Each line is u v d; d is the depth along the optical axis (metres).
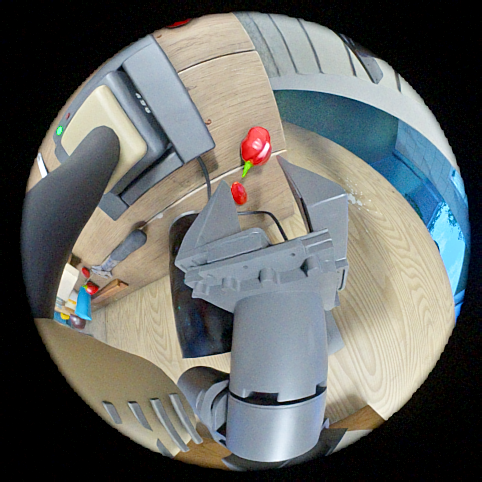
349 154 0.369
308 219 0.072
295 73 0.295
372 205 0.261
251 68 0.081
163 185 0.174
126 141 0.059
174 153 0.109
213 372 0.088
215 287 0.078
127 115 0.053
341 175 0.334
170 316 0.288
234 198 0.218
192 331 0.125
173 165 0.116
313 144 0.448
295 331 0.054
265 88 0.107
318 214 0.061
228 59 0.066
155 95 0.057
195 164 0.169
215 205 0.109
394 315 0.141
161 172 0.116
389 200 0.246
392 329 0.130
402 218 0.211
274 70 0.364
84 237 0.158
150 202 0.184
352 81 0.136
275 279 0.062
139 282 0.329
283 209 0.291
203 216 0.102
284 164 0.092
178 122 0.087
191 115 0.086
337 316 0.194
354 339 0.160
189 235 0.096
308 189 0.065
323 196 0.057
